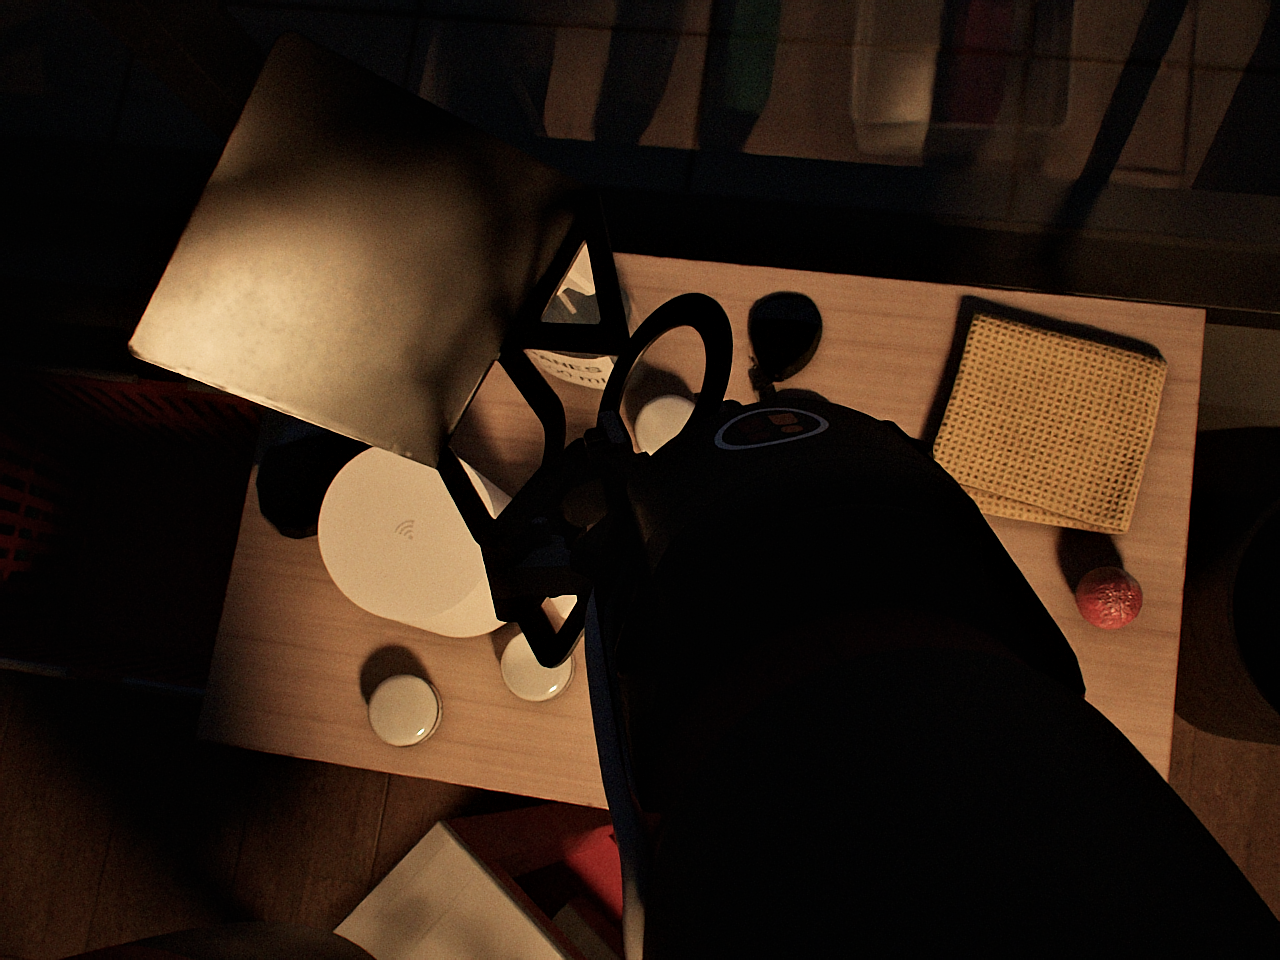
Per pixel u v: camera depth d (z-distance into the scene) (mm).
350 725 896
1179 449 855
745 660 252
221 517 1648
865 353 897
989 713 209
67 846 1716
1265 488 1449
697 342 915
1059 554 852
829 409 290
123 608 1642
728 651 258
